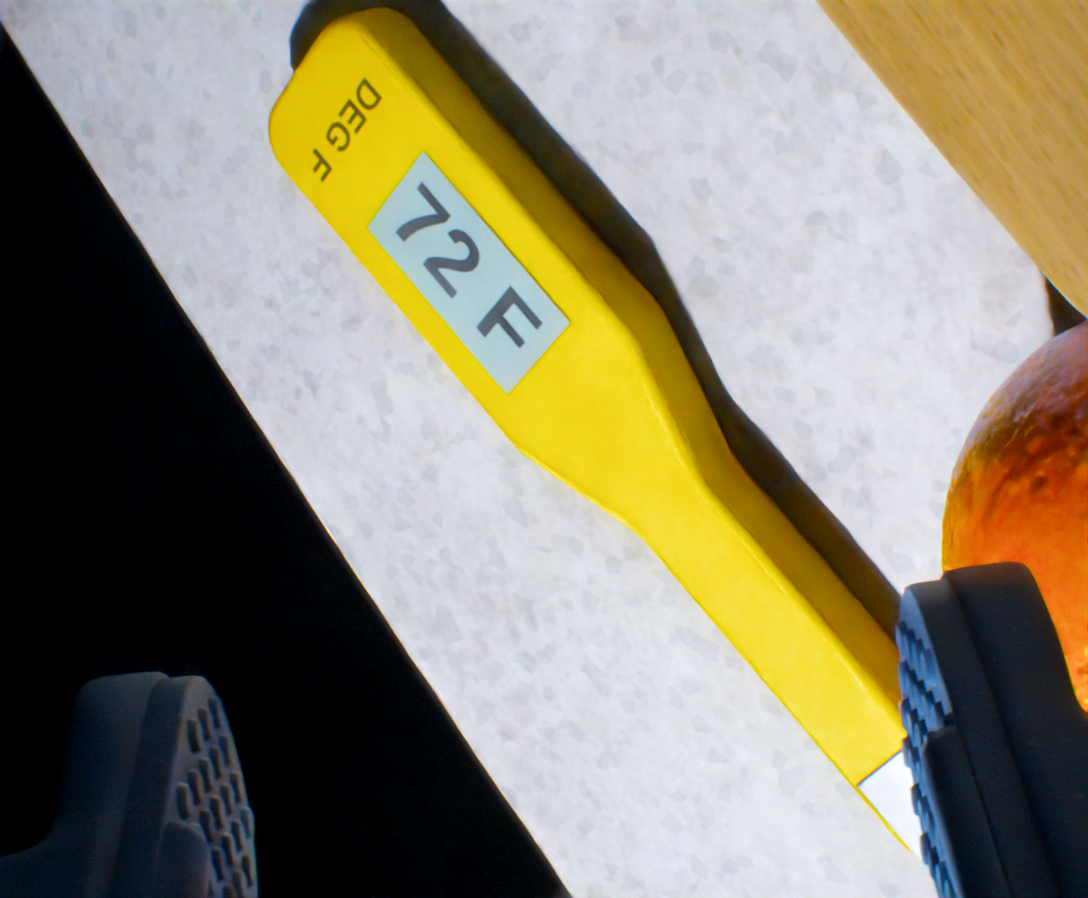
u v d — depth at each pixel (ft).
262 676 6.243
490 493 1.489
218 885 0.555
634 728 1.481
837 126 1.240
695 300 1.338
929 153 1.210
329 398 1.550
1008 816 0.469
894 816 1.306
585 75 1.331
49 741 7.005
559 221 1.340
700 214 1.315
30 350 6.399
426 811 6.019
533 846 5.814
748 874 1.464
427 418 1.501
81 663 6.752
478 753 1.580
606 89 1.325
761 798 1.435
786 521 1.337
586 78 1.331
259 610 6.156
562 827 1.553
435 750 5.915
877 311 1.264
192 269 1.592
